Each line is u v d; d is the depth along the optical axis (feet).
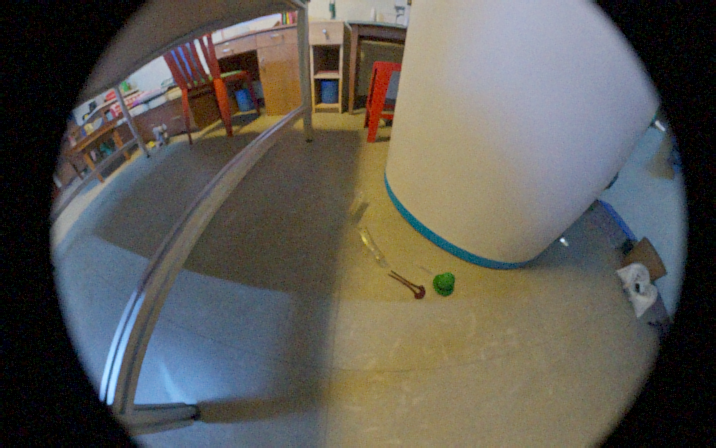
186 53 1.679
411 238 1.789
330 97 4.333
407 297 1.381
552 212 0.959
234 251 1.483
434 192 1.449
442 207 1.459
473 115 0.899
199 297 1.131
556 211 0.943
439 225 1.583
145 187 2.014
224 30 3.150
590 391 0.616
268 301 1.238
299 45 1.797
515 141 0.811
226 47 2.652
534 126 0.692
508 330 1.185
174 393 0.582
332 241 1.683
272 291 1.297
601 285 1.450
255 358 0.944
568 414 0.559
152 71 3.075
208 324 1.013
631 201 1.842
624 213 2.064
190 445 0.371
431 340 1.157
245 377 0.841
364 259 1.586
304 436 0.659
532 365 0.952
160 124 3.225
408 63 1.176
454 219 1.434
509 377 0.920
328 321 1.205
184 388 0.641
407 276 1.508
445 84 0.928
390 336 1.169
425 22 0.796
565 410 0.596
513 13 0.386
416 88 1.167
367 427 0.743
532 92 0.592
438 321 1.256
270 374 0.895
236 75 2.886
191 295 1.122
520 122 0.731
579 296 1.363
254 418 0.671
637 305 0.991
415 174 1.549
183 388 0.638
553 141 0.671
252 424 0.639
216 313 1.086
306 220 1.825
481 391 0.879
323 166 2.537
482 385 0.908
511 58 0.554
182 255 0.737
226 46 2.631
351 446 0.648
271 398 0.789
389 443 0.671
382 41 3.695
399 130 1.607
